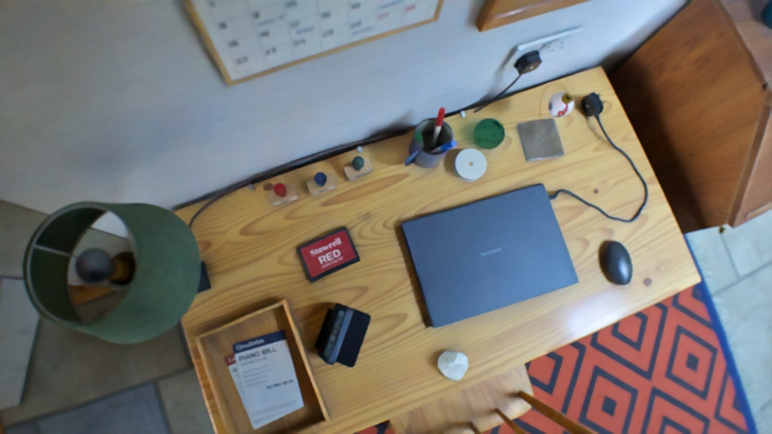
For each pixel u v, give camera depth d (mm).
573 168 1027
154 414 1566
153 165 770
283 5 492
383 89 815
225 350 916
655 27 1003
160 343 1620
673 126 1049
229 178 965
